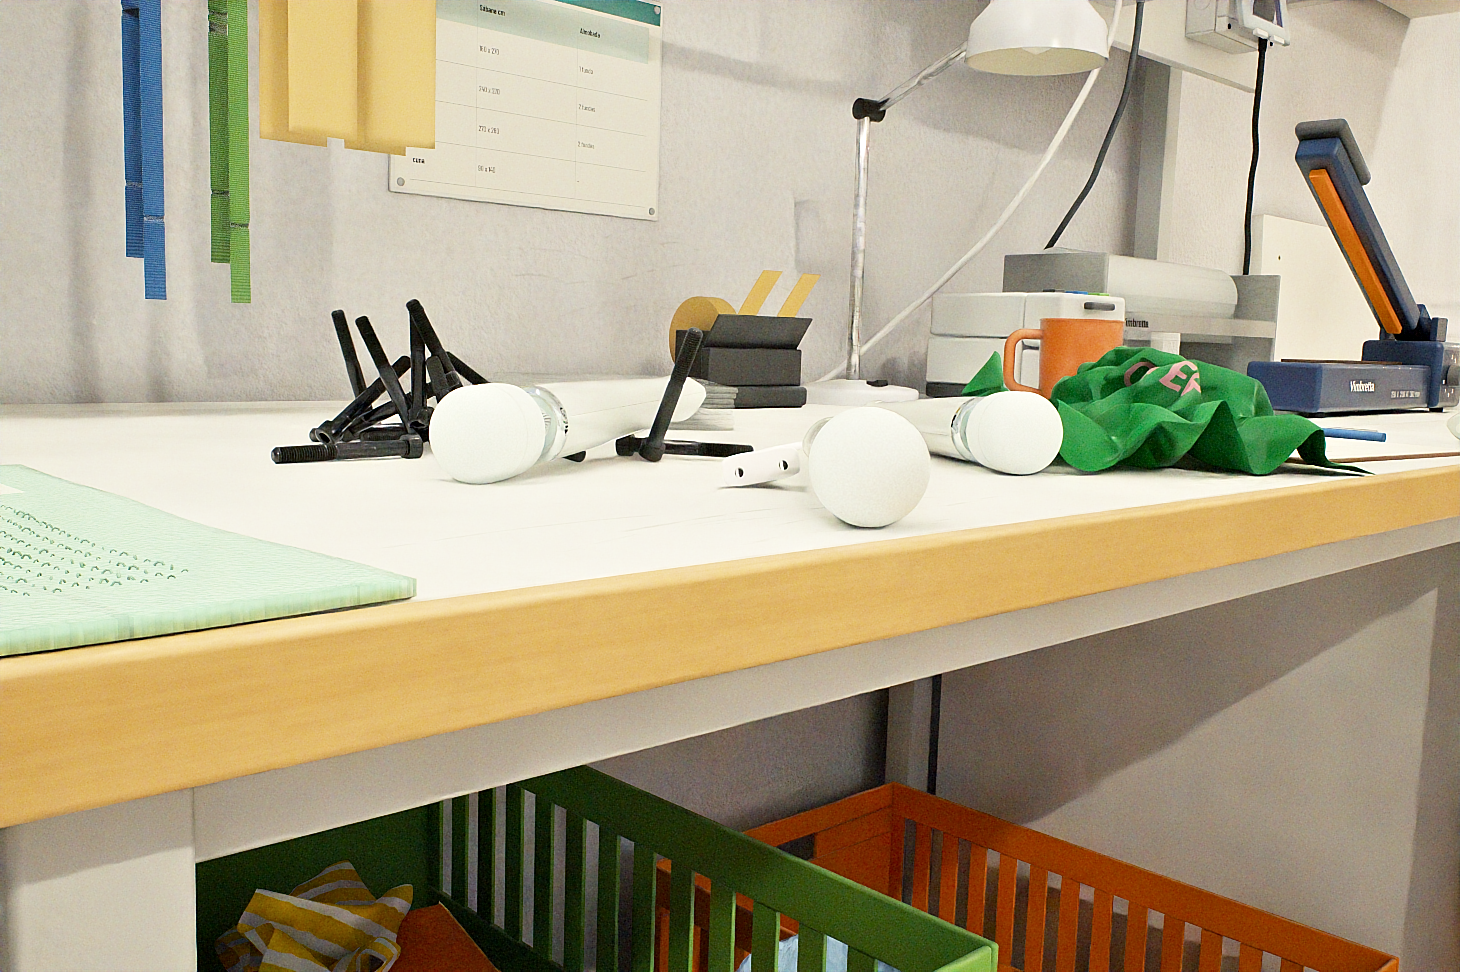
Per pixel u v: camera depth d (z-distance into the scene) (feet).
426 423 2.194
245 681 0.902
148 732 0.859
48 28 3.051
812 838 5.304
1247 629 4.353
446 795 1.174
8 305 3.055
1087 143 6.160
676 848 2.936
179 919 0.988
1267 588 2.351
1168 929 4.415
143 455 2.017
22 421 2.559
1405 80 8.766
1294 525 2.101
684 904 2.931
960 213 5.539
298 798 1.074
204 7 3.291
